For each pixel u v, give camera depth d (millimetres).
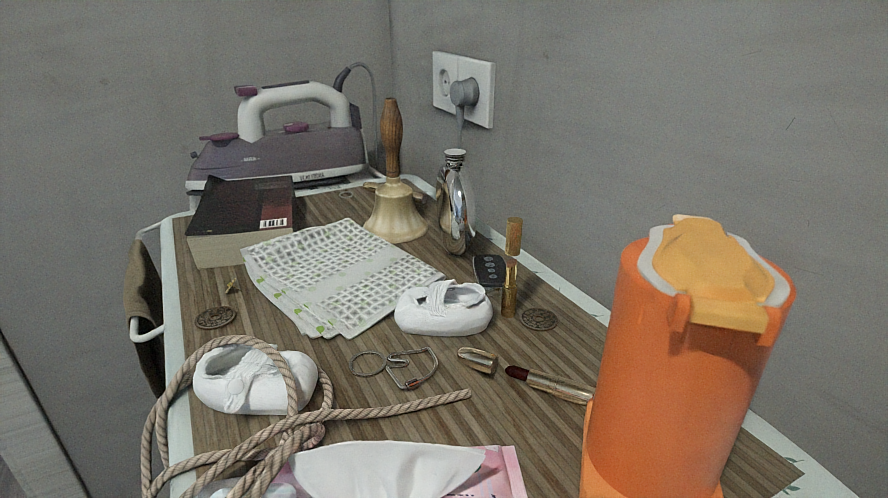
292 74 865
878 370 328
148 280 655
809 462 313
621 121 475
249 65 828
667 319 216
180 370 356
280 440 327
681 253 221
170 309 466
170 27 755
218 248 520
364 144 808
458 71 710
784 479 301
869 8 290
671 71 415
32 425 902
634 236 493
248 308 462
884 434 334
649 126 447
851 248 326
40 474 948
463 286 439
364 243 555
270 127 886
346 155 849
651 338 226
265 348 346
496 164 690
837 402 356
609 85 478
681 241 232
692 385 224
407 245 576
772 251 373
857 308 331
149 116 792
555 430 334
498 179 694
